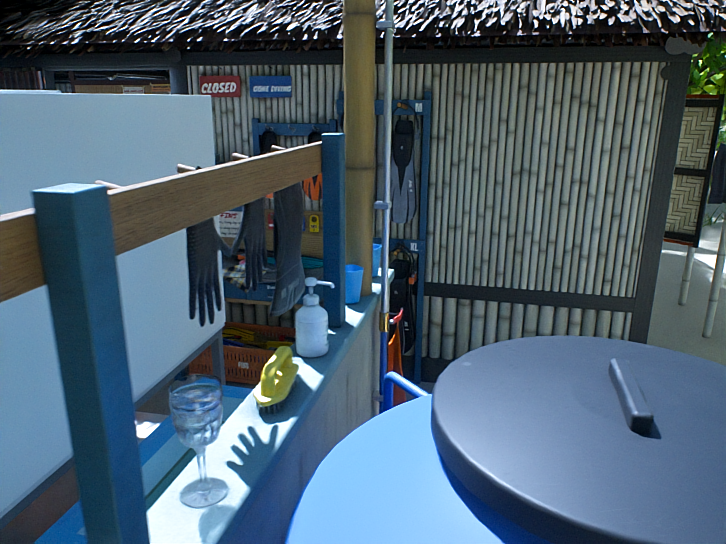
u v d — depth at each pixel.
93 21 3.294
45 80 3.769
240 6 3.359
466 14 2.730
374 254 1.840
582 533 0.482
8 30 3.342
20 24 3.356
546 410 0.635
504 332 3.513
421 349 3.633
